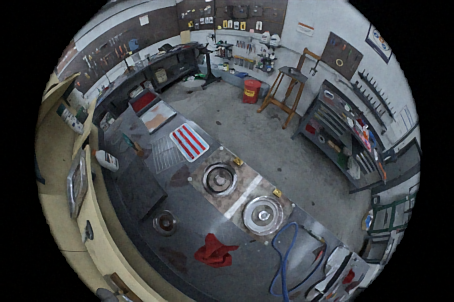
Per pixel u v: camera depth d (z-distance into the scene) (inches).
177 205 18.46
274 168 57.93
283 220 16.87
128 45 42.83
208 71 77.28
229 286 11.09
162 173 21.01
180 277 11.39
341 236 35.08
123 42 35.50
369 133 29.65
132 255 8.59
